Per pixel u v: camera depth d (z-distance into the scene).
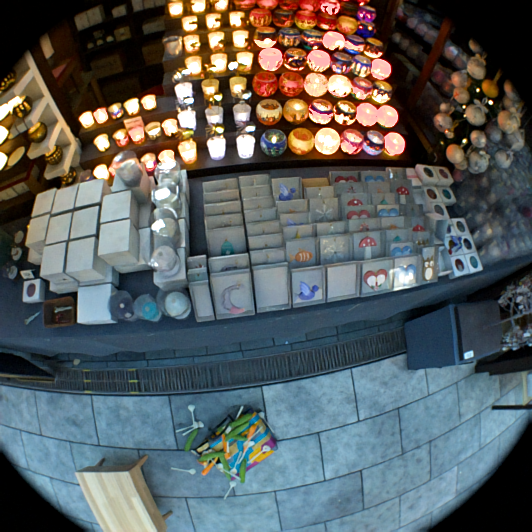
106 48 1.985
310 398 1.629
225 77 1.013
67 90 1.164
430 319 1.468
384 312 1.529
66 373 1.589
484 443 1.415
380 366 1.704
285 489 1.394
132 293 0.918
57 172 0.911
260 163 1.105
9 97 0.493
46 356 1.615
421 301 1.511
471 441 1.441
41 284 0.879
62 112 0.948
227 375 1.669
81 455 1.369
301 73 1.034
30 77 0.548
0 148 0.840
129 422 1.512
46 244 0.795
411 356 1.651
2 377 1.496
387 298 0.964
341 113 1.038
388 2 1.194
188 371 1.667
